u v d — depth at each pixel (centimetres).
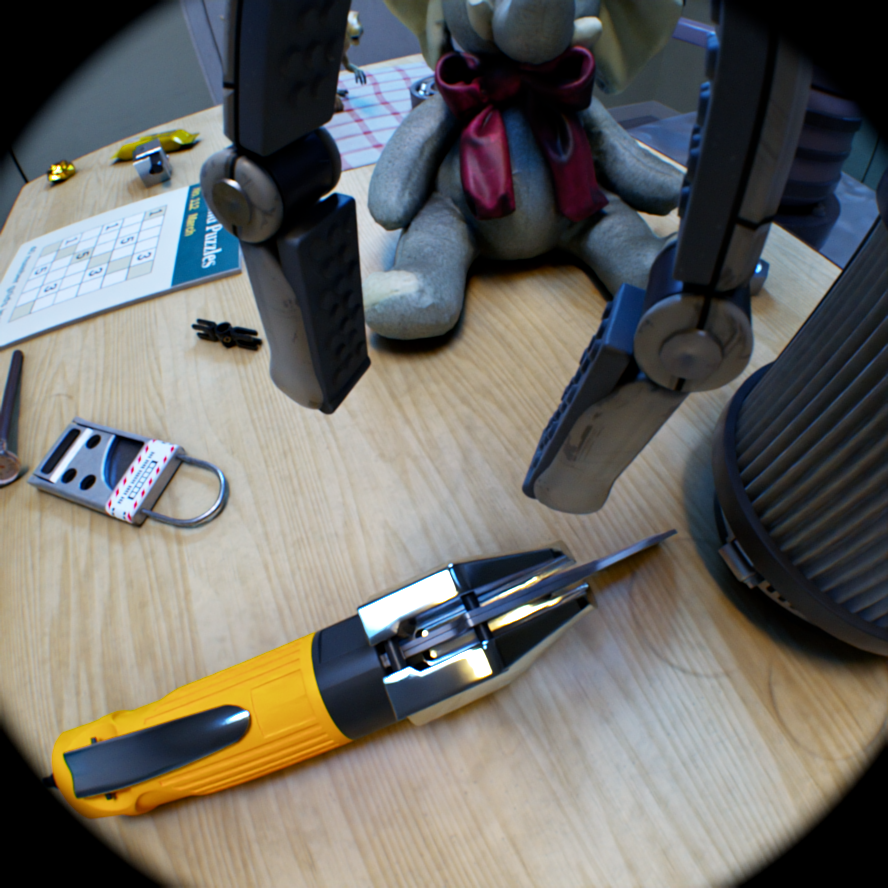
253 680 14.8
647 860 14.4
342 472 24.6
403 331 26.9
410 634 15.9
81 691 18.8
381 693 14.1
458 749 17.1
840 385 12.7
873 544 12.8
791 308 29.6
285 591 21.1
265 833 15.7
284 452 25.6
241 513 23.6
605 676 18.2
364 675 14.2
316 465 25.0
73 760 13.4
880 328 10.9
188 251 37.5
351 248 7.0
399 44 154.3
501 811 15.8
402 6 27.7
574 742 17.0
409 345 29.7
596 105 28.6
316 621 20.3
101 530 23.5
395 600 14.2
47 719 18.0
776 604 18.5
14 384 29.6
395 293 25.6
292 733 14.0
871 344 11.3
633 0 25.3
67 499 24.2
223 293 34.4
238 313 32.8
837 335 12.7
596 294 31.3
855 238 53.5
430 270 26.6
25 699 18.5
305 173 5.7
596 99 28.8
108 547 22.9
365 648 14.6
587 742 16.9
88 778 13.1
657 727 17.0
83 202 47.7
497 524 22.3
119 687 18.9
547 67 24.1
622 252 28.0
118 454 26.0
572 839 15.1
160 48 122.8
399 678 13.3
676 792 15.6
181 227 40.0
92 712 18.3
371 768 16.9
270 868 14.9
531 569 16.1
